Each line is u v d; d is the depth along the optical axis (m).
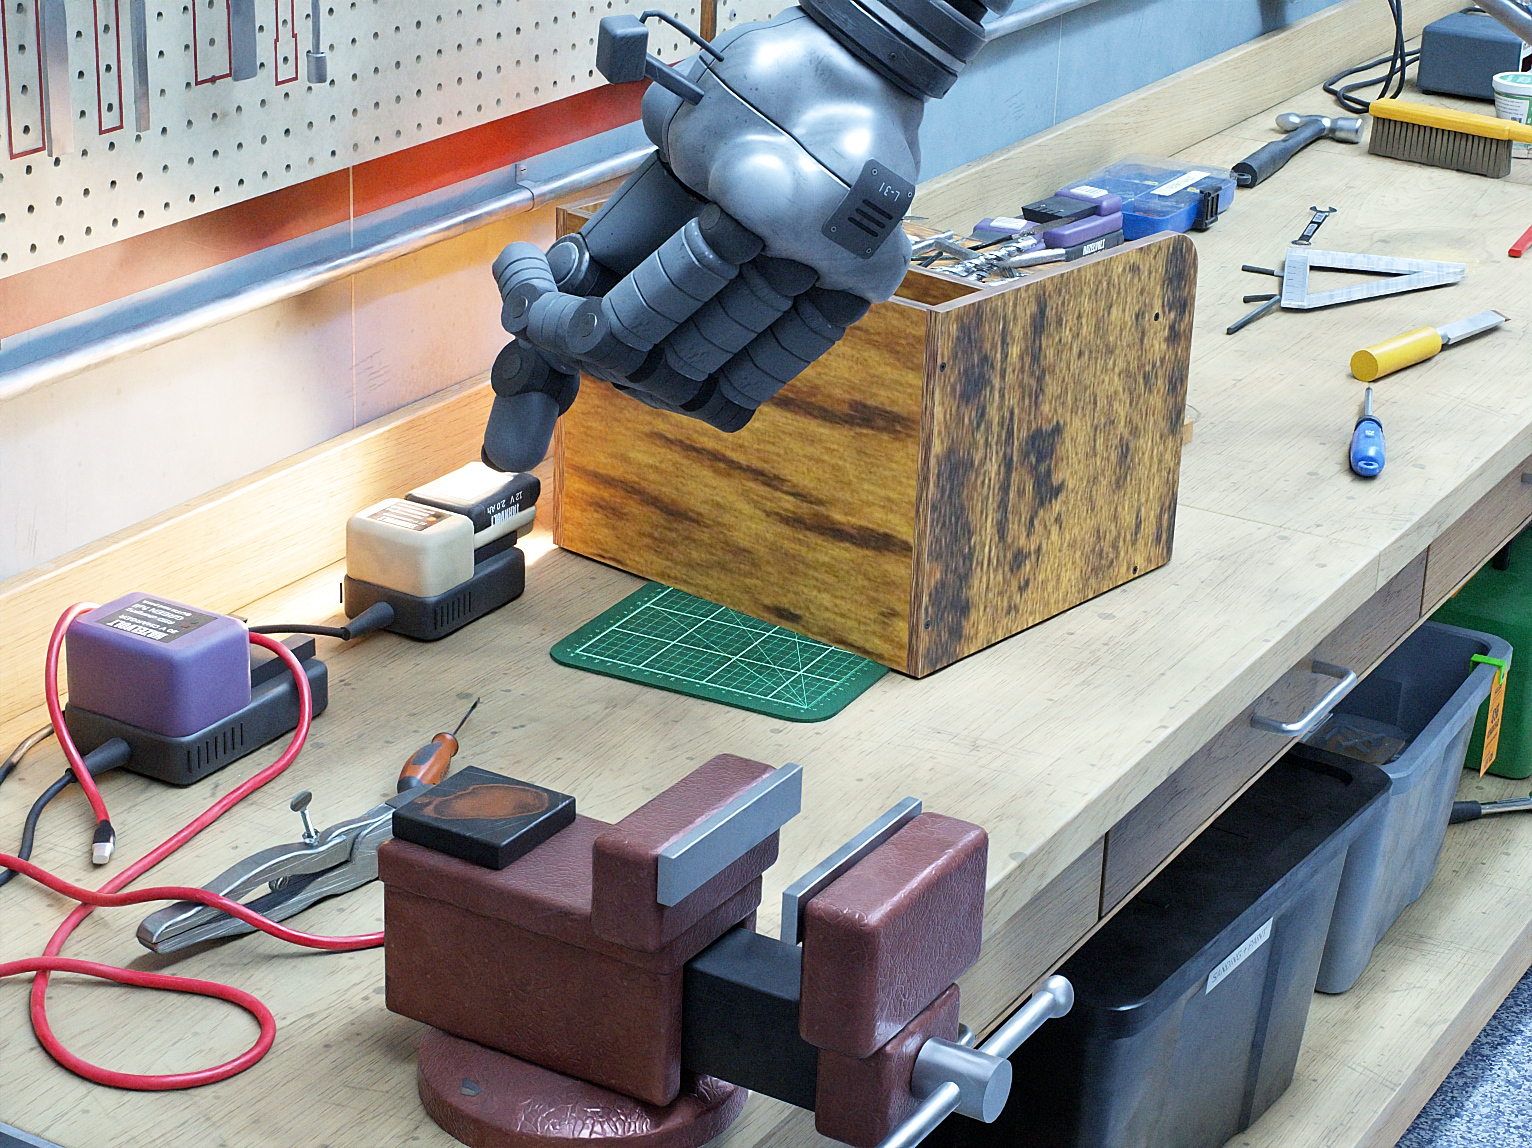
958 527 2.114
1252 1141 2.893
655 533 2.261
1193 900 2.649
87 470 2.063
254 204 2.155
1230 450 2.603
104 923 1.769
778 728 2.050
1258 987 2.809
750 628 2.198
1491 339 2.926
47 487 2.032
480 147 2.379
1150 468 2.290
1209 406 2.710
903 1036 1.482
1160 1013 2.514
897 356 2.063
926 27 1.363
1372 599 2.554
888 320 2.060
